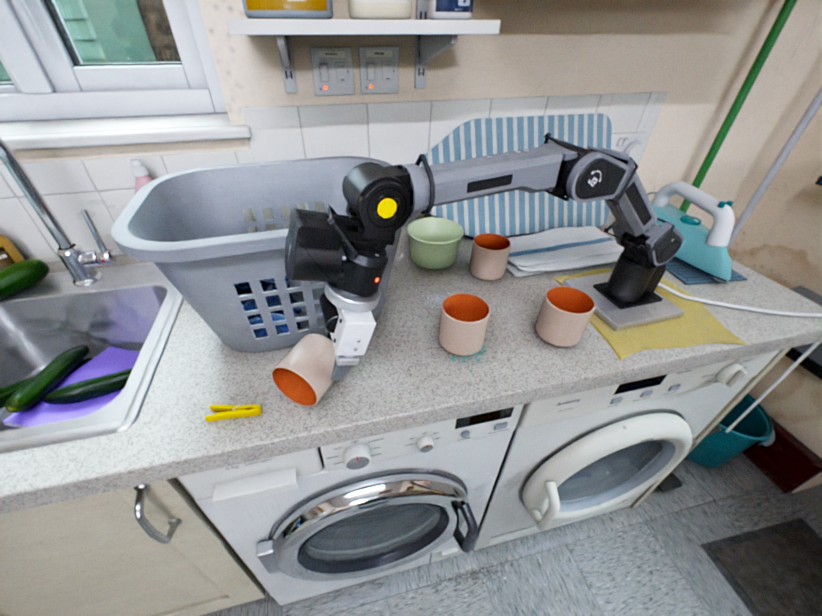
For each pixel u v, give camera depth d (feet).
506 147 2.916
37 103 2.578
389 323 2.212
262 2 1.812
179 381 1.850
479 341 1.928
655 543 3.888
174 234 1.943
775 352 2.510
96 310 2.542
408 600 3.500
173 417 1.681
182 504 1.946
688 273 2.625
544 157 1.401
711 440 4.288
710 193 3.999
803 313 2.261
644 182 3.696
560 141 1.568
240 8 2.191
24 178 2.097
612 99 3.053
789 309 2.328
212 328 1.892
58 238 2.326
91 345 2.679
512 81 2.806
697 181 3.547
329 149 2.772
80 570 2.171
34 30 2.282
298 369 1.578
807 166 3.770
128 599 2.572
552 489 2.646
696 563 3.744
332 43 2.400
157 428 1.635
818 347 3.737
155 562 2.329
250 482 1.921
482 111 2.865
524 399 1.866
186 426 1.644
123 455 1.533
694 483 4.397
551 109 2.983
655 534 3.957
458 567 3.713
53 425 1.638
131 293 2.532
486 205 2.976
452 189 1.304
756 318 2.256
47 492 1.447
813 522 4.055
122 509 1.891
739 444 4.128
